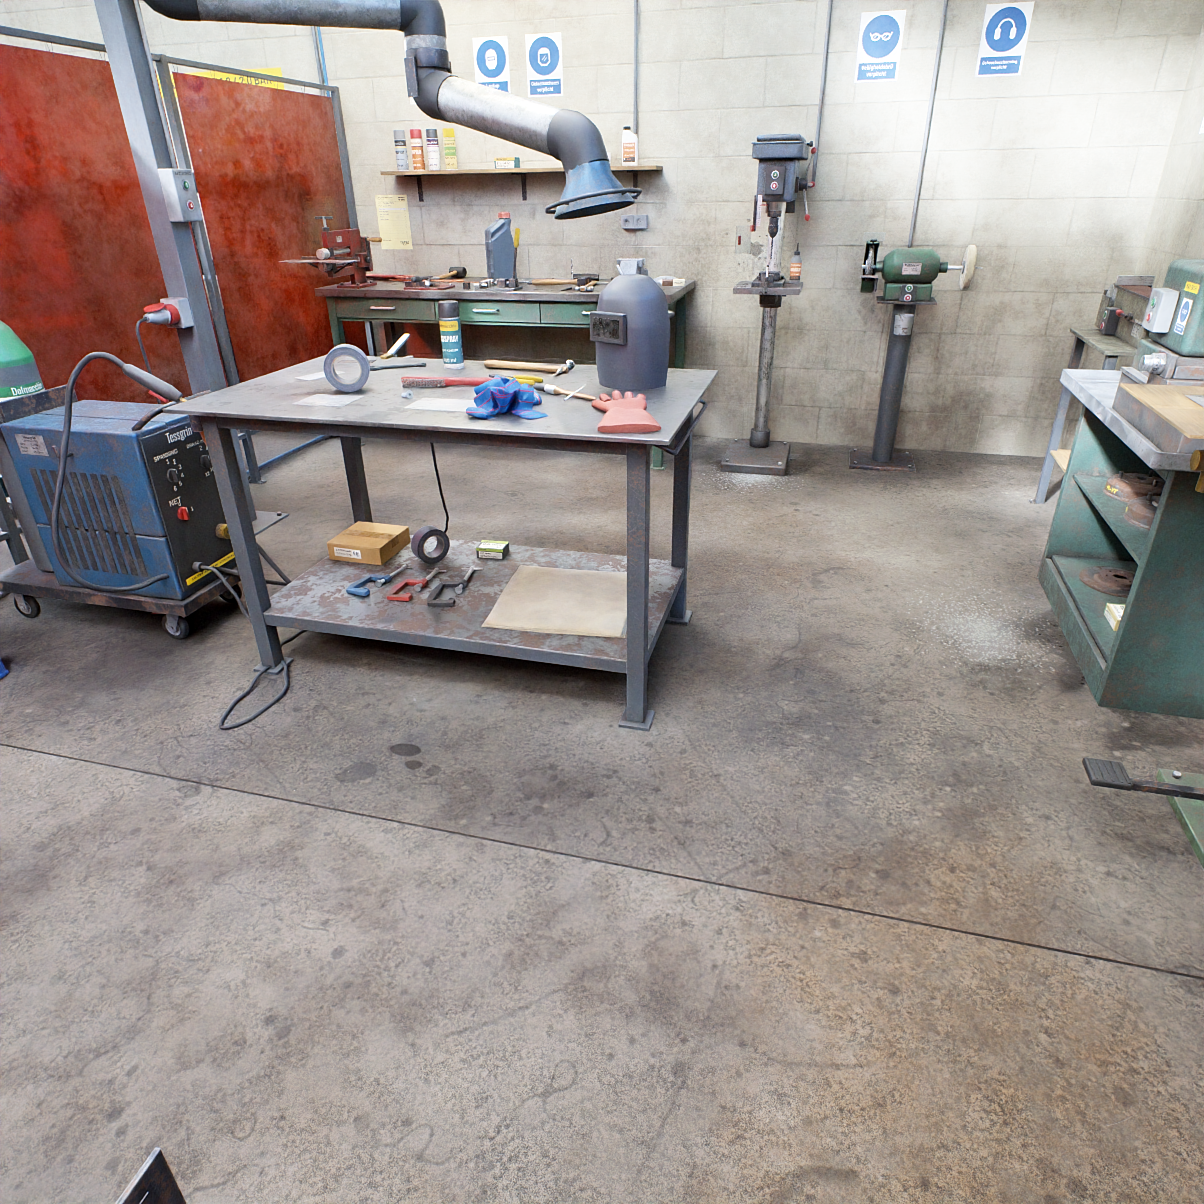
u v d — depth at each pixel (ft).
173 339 16.181
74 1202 4.049
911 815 6.430
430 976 5.180
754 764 7.022
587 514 12.415
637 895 5.746
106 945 5.430
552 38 13.695
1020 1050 4.684
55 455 8.029
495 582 8.727
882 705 7.783
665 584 8.624
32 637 9.219
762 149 11.897
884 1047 4.712
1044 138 12.546
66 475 8.345
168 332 16.231
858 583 10.151
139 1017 4.952
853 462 14.310
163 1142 4.299
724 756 7.126
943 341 14.215
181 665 8.627
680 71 13.423
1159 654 7.335
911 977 5.123
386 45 14.433
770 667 8.422
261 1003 5.026
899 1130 4.299
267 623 8.232
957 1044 4.722
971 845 6.131
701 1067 4.621
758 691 8.028
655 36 13.293
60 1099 4.511
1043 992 5.015
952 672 8.287
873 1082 4.530
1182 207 11.457
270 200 14.715
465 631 7.774
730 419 15.845
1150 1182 4.060
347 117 15.174
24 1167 4.198
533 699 7.960
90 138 16.724
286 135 15.629
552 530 11.859
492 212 15.259
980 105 12.571
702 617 9.414
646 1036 4.794
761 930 5.462
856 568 10.545
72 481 8.361
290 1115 4.415
